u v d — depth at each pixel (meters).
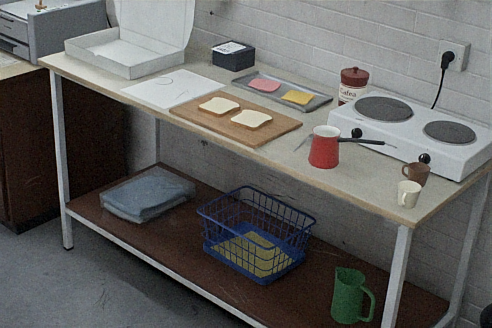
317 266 2.746
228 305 2.551
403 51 2.463
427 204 1.964
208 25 3.008
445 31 2.339
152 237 2.853
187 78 2.658
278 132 2.271
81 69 2.681
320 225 2.972
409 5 2.391
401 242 1.967
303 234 2.659
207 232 2.792
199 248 2.806
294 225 3.068
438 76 2.409
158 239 2.843
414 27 2.406
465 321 2.662
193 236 2.875
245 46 2.774
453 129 2.198
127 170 3.706
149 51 2.881
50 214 3.335
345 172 2.097
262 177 3.096
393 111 2.286
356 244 2.881
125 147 3.653
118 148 3.499
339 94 2.499
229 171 3.217
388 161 2.172
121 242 2.854
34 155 3.122
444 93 2.415
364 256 2.875
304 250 2.833
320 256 2.804
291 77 2.724
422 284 2.735
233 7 2.888
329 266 2.750
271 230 2.944
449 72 2.378
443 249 2.622
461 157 2.054
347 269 2.472
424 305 2.573
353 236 2.877
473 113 2.371
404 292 2.633
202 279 2.637
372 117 2.241
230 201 3.123
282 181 3.029
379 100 2.358
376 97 2.378
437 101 2.442
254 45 2.883
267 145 2.220
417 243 2.688
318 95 2.582
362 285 2.399
